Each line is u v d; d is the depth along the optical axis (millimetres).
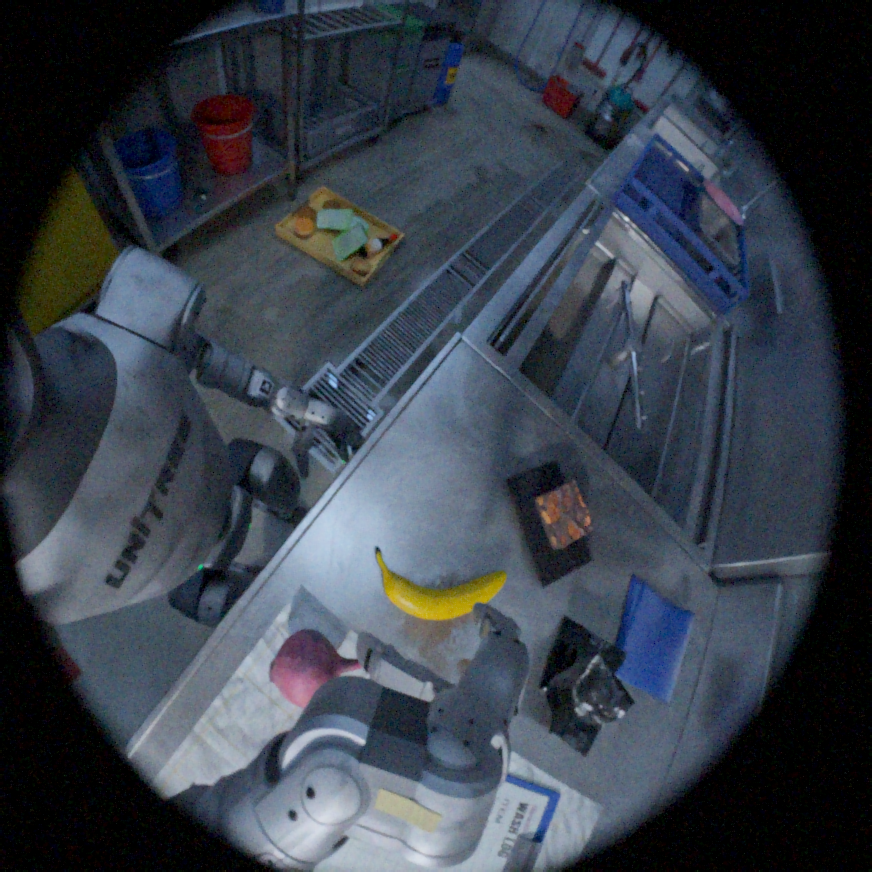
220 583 525
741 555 513
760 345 765
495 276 1940
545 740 388
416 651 392
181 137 1446
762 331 783
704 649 494
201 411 291
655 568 521
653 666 442
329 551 406
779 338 704
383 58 1748
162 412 232
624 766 396
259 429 1304
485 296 1861
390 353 1593
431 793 111
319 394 1420
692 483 617
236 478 563
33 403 126
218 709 313
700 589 533
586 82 3092
